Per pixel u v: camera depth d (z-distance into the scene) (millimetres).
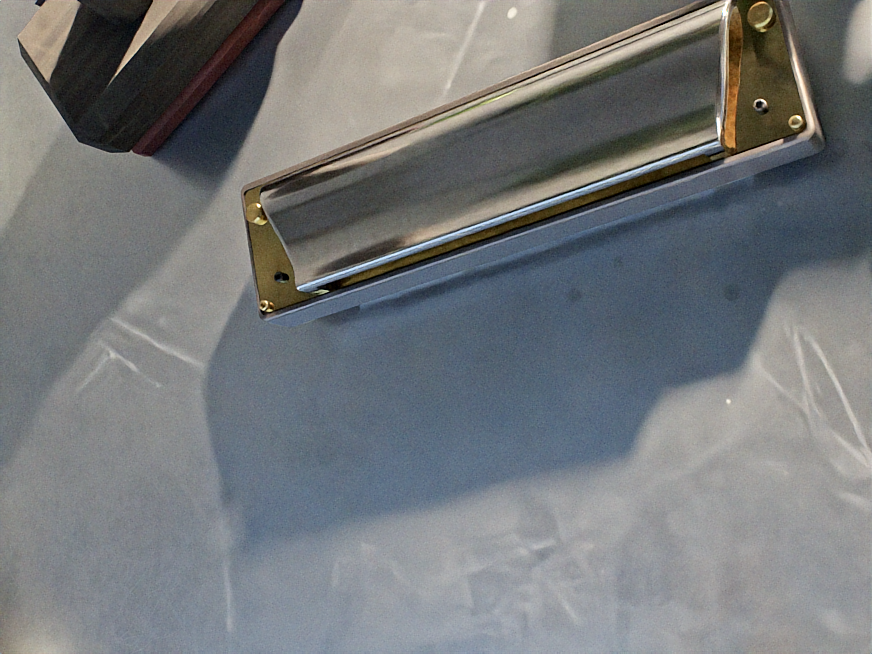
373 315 226
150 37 232
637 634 194
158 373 250
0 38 284
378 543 220
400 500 218
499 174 196
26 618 259
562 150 191
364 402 224
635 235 202
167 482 245
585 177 188
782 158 183
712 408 193
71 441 259
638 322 200
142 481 248
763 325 190
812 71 191
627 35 193
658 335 198
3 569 264
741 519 189
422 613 214
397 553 217
